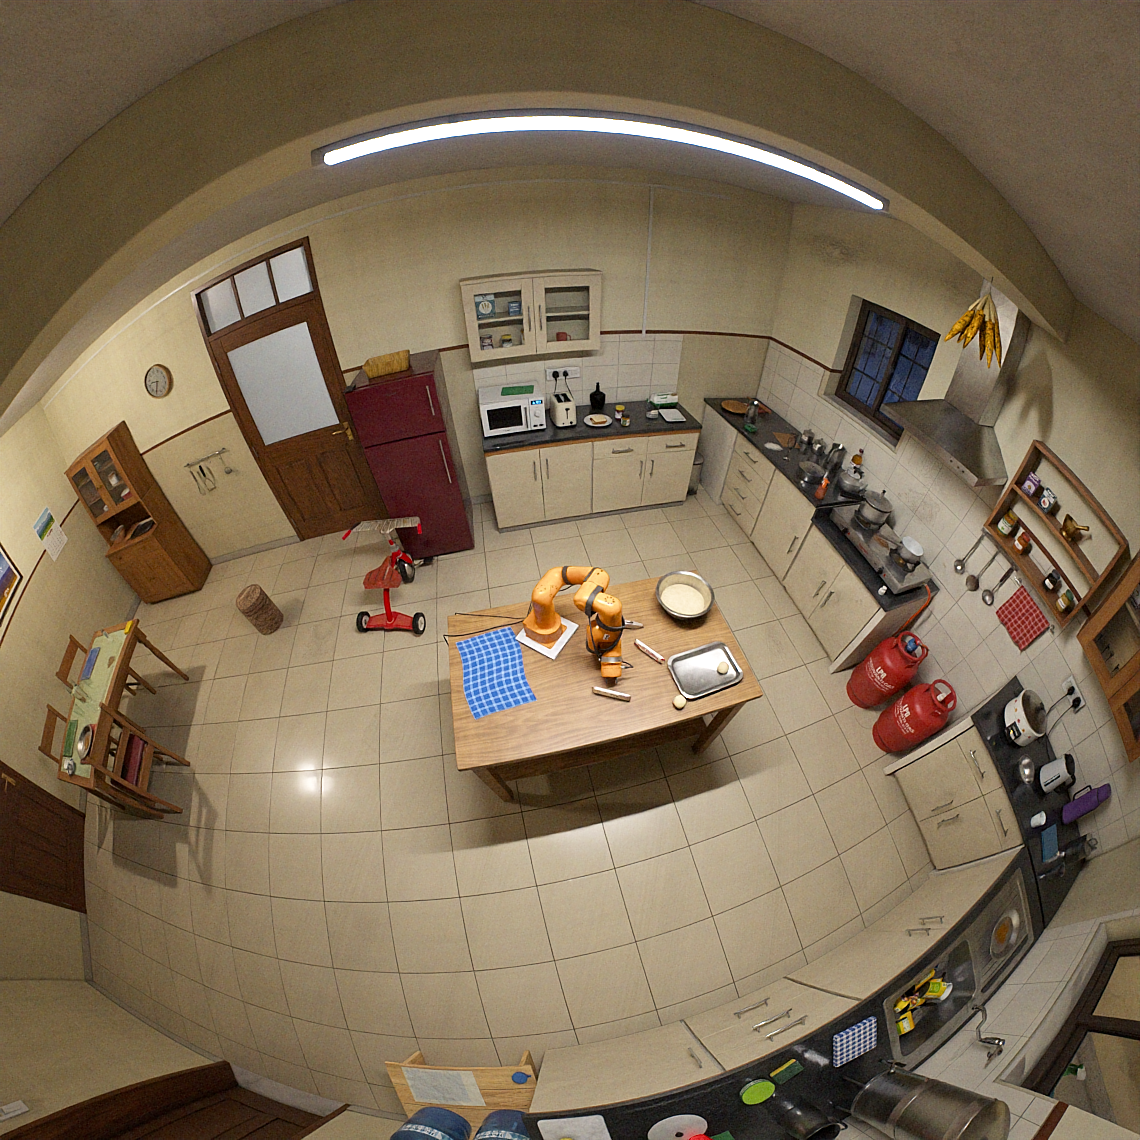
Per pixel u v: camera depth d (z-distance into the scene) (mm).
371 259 1838
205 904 1194
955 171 258
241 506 2826
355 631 2636
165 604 2775
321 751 2029
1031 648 1226
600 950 1400
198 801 1653
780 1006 876
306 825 1715
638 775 2009
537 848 1751
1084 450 730
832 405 2470
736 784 1945
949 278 1141
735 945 1365
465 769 1267
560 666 1536
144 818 1418
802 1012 751
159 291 1217
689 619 1681
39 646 1133
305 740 2065
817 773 1939
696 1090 473
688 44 177
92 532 2028
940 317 1340
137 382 1596
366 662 2468
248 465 2589
